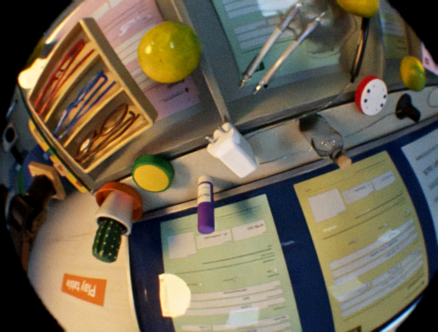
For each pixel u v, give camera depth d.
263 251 0.252
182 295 0.247
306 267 0.223
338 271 0.204
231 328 0.204
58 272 0.424
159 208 0.341
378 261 0.187
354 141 0.277
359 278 0.187
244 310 0.215
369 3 0.081
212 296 0.237
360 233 0.218
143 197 0.315
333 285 0.197
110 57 0.137
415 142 0.239
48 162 0.595
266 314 0.204
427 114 0.237
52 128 0.171
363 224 0.222
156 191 0.279
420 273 0.135
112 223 0.245
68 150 0.197
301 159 0.293
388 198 0.223
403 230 0.189
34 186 0.195
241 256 0.257
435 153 0.208
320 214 0.253
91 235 0.526
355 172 0.263
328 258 0.218
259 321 0.200
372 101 0.203
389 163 0.247
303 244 0.241
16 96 0.580
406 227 0.189
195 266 0.267
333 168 0.280
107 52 0.132
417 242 0.167
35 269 0.465
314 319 0.180
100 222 0.260
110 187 0.262
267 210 0.281
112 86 0.167
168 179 0.264
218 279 0.248
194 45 0.129
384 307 0.142
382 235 0.202
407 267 0.157
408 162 0.232
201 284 0.250
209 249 0.276
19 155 0.947
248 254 0.256
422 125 0.237
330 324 0.167
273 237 0.258
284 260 0.237
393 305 0.135
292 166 0.301
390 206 0.216
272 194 0.292
